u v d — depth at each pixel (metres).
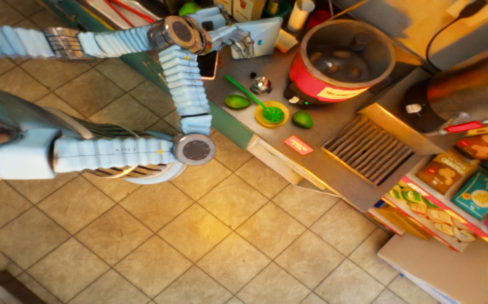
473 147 0.705
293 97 0.646
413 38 0.609
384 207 1.271
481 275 0.919
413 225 1.175
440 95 0.487
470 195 0.704
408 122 0.604
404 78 0.630
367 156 0.678
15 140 0.288
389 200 1.045
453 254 1.073
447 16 0.517
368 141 0.688
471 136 0.724
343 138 0.665
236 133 1.021
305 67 0.521
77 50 0.487
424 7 0.531
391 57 0.535
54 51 0.474
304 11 0.646
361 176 0.654
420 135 0.601
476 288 0.892
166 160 0.387
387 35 0.649
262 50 0.683
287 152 0.666
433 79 0.519
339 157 0.671
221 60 0.706
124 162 0.356
